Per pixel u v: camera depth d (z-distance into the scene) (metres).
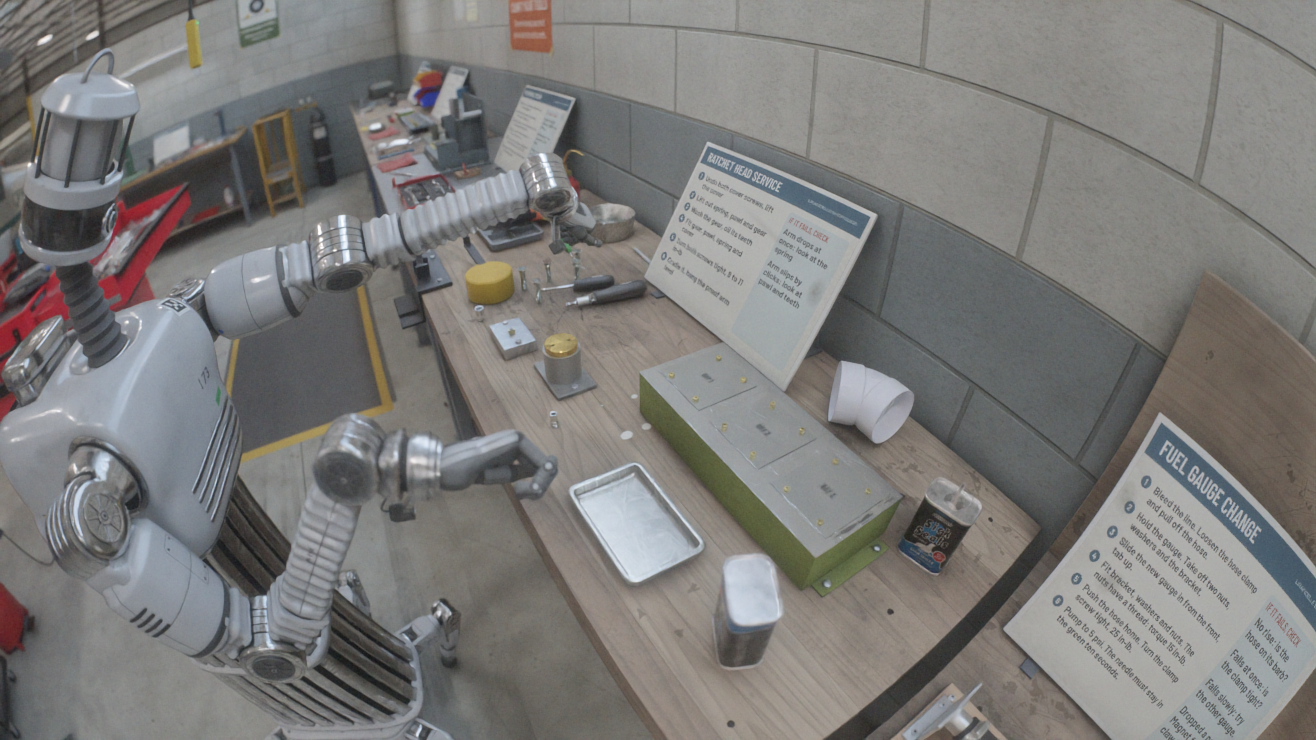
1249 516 0.278
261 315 0.670
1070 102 0.438
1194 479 0.349
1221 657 0.258
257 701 0.768
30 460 0.321
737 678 0.511
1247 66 0.202
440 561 1.615
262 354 2.509
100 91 0.275
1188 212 0.346
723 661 0.487
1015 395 0.647
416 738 0.933
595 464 0.766
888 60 0.649
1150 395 0.422
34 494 0.336
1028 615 0.484
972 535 0.636
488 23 2.049
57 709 0.735
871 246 0.815
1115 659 0.376
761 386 0.782
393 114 3.137
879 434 0.800
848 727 1.161
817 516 0.593
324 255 0.679
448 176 1.849
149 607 0.345
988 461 0.715
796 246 0.880
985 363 0.683
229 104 3.971
